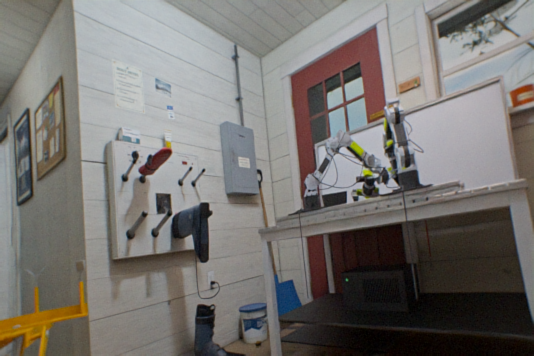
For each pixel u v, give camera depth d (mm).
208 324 2134
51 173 2247
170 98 2424
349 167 2602
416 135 2273
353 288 1976
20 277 2799
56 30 2155
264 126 3347
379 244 2594
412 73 2416
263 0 2643
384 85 2539
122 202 1939
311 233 1764
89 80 1955
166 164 2221
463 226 2198
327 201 2267
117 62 2116
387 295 1841
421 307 1809
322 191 2764
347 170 2613
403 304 1784
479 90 2030
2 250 3510
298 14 2865
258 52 3332
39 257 2438
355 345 2112
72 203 1969
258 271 2978
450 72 2301
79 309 1406
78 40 1933
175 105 2453
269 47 3276
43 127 2319
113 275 1923
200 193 2429
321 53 2916
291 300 3022
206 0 2557
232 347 2471
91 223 1861
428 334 2155
